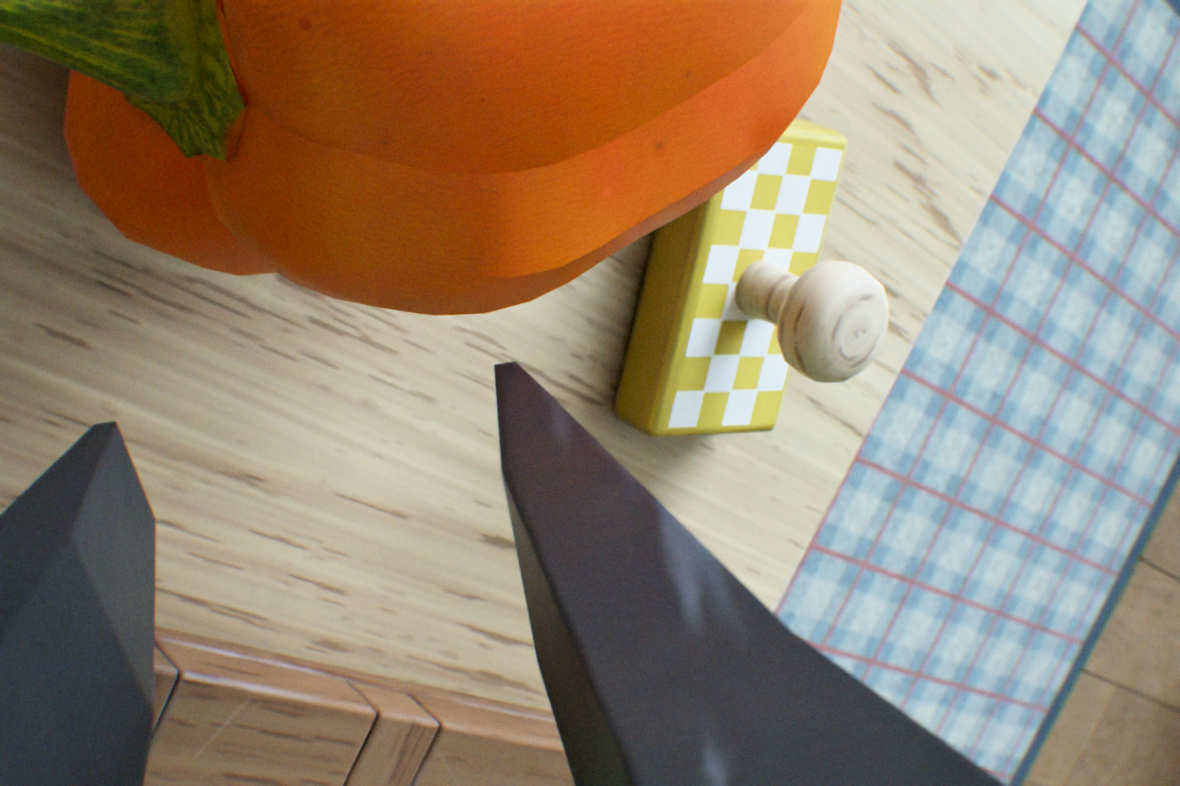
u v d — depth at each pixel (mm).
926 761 67
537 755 267
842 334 247
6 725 86
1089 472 1822
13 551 94
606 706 73
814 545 1556
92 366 212
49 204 200
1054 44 310
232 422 228
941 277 313
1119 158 1647
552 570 85
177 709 220
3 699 86
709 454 290
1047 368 1696
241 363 226
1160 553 2011
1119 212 1681
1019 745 1948
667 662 76
